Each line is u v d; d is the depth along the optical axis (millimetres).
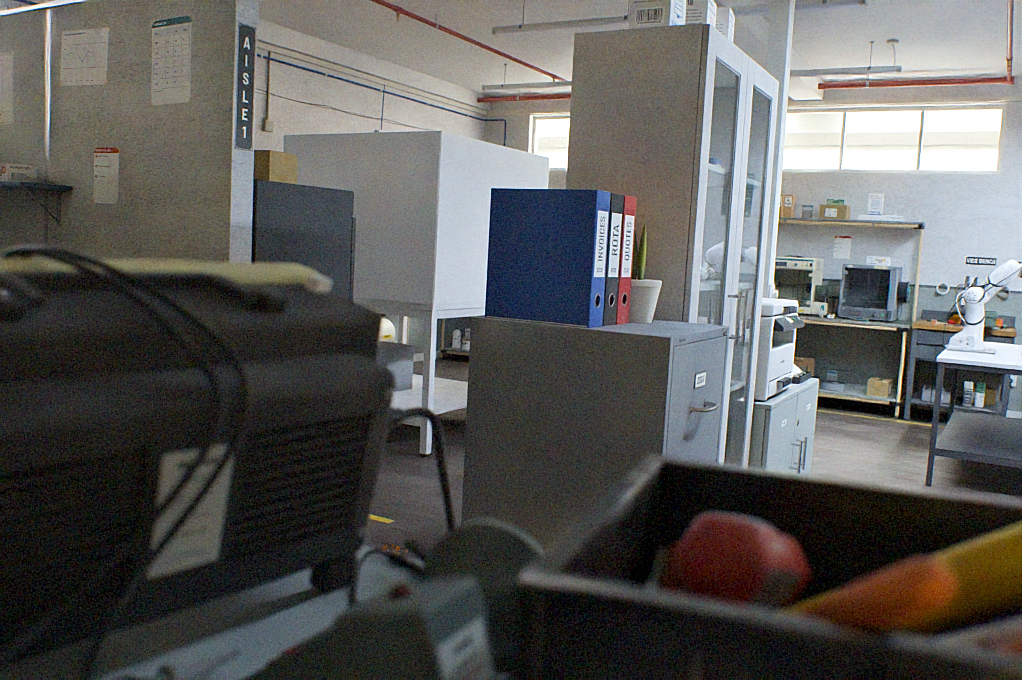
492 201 2121
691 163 2335
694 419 2099
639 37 2384
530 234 2074
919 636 310
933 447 4892
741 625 232
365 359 478
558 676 260
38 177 3465
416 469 4722
